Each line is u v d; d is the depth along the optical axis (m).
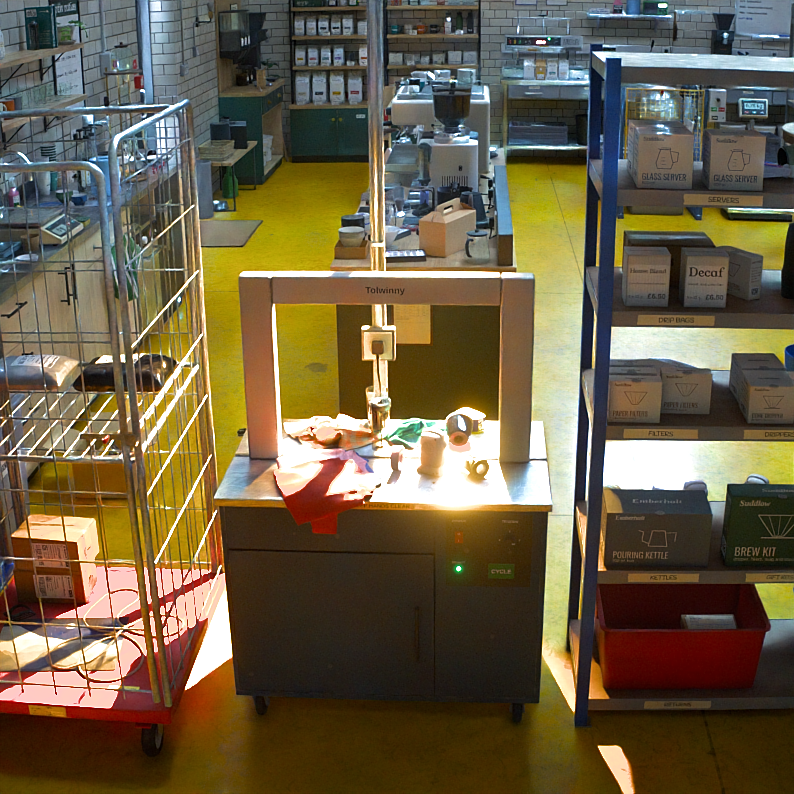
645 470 5.065
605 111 2.756
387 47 12.295
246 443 3.462
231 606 3.253
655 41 12.143
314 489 3.103
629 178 2.966
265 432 3.321
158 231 6.784
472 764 3.228
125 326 2.762
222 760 3.243
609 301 2.921
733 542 3.175
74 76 6.974
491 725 3.398
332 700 3.522
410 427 3.494
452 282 3.138
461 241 4.960
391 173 6.281
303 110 12.179
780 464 5.100
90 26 7.250
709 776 3.145
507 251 4.698
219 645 3.807
